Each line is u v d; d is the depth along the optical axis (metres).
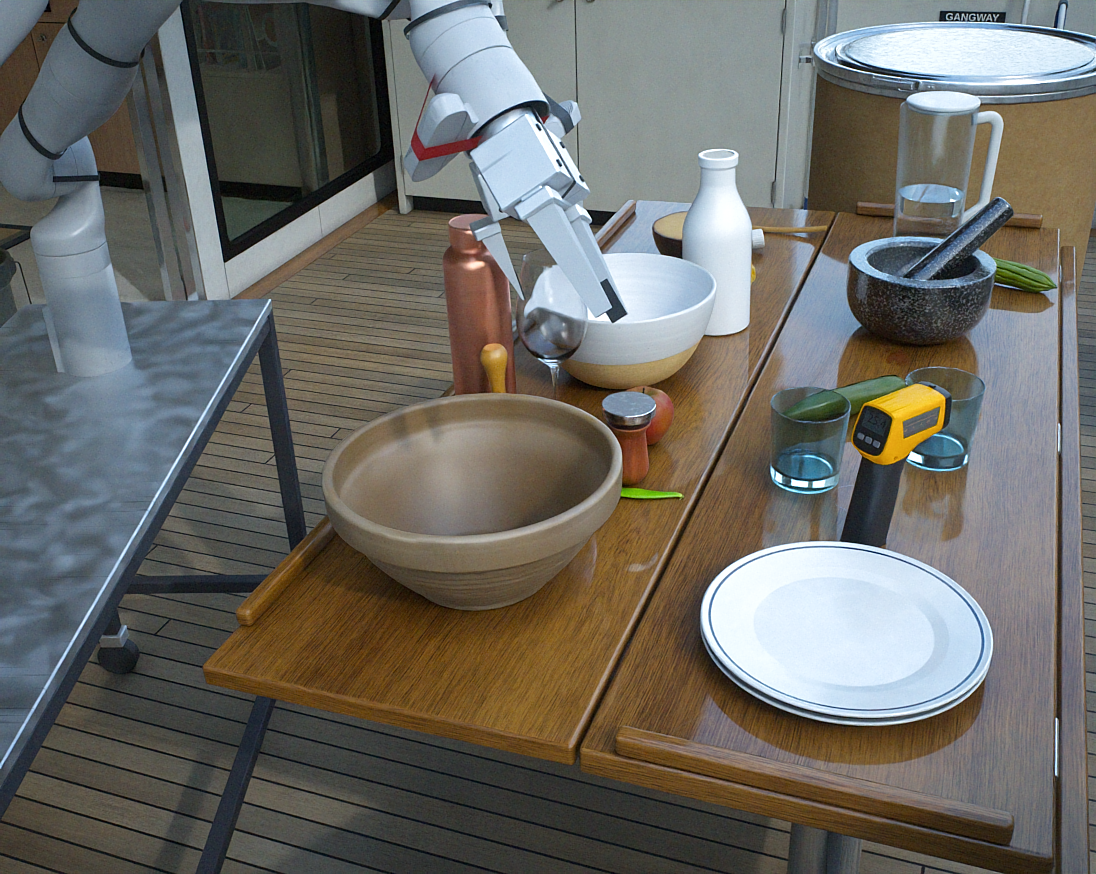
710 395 1.523
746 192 3.975
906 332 1.586
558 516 1.053
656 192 4.085
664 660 1.076
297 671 1.091
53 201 4.781
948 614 1.083
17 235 4.417
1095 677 2.110
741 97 3.836
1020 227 2.009
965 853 0.893
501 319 1.355
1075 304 1.794
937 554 1.202
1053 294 1.759
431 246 4.158
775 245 1.984
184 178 3.502
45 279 1.593
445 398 1.268
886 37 2.493
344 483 1.185
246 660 1.109
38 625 1.164
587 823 1.864
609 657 1.083
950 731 0.985
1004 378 1.531
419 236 4.253
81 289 1.594
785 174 3.913
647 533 1.256
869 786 0.906
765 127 3.853
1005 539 1.220
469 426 1.278
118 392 1.604
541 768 1.970
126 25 1.234
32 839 1.879
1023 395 1.489
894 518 1.261
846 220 2.072
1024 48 2.352
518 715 1.023
